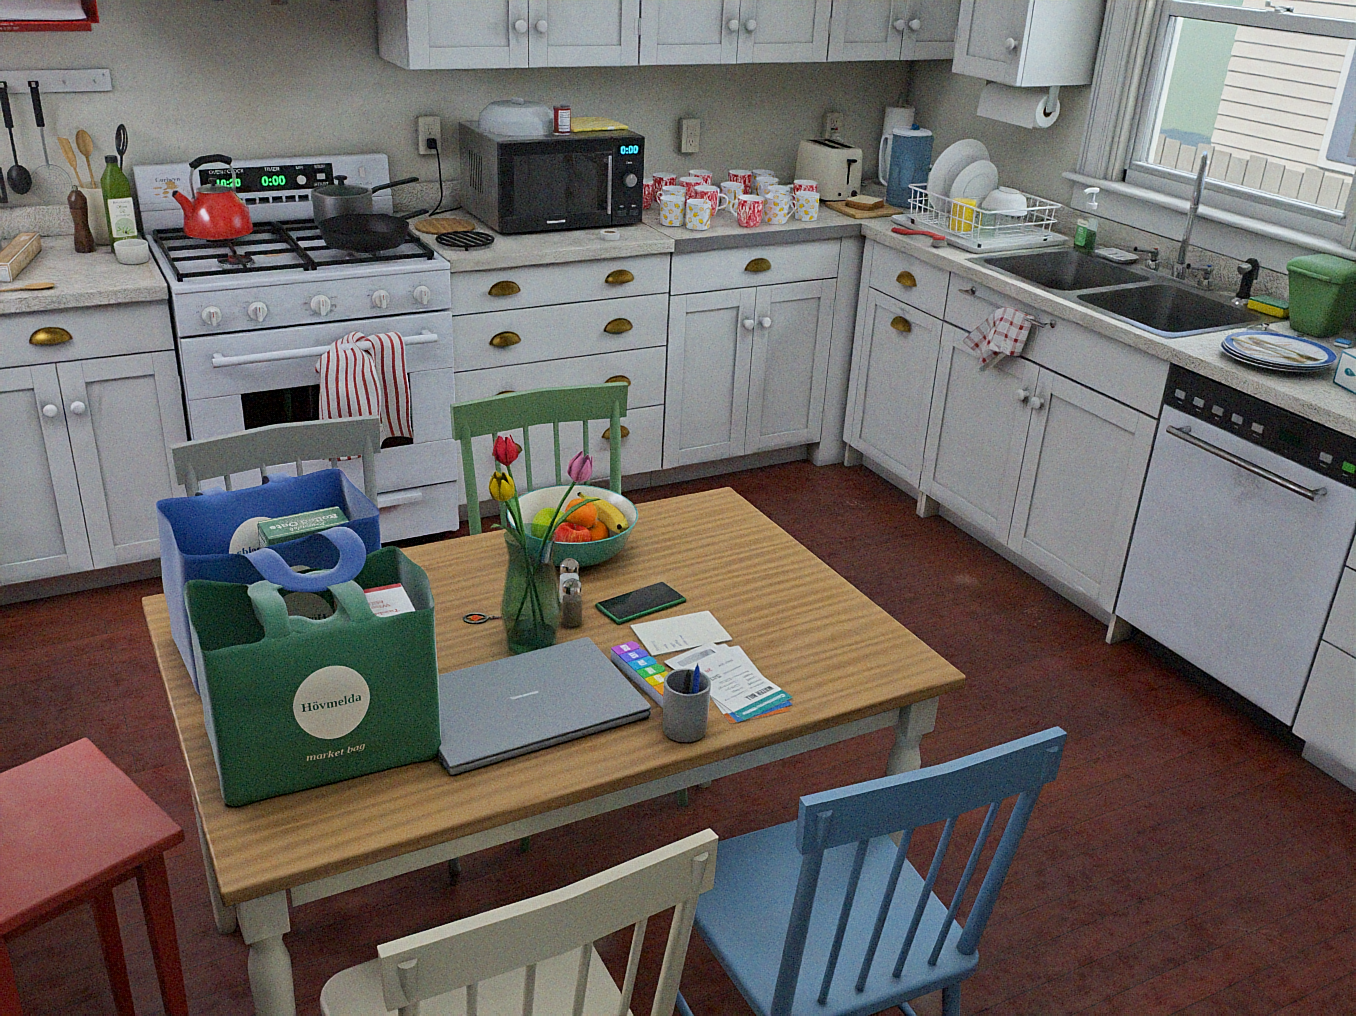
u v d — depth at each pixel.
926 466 4.213
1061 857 2.799
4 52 3.441
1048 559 3.763
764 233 4.100
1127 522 3.456
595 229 4.027
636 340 4.071
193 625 1.792
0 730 3.042
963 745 3.156
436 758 1.830
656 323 4.080
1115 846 2.840
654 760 1.848
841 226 4.232
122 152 3.606
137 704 3.160
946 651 3.549
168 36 3.610
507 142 3.765
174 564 1.908
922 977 1.886
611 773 1.817
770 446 4.517
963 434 4.026
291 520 2.050
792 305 4.311
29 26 3.439
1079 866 2.775
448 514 3.943
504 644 2.112
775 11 4.123
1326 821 2.951
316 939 2.489
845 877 2.072
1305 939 2.606
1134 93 3.940
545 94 4.201
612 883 1.414
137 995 2.347
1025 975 2.485
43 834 1.838
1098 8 3.944
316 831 1.680
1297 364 2.992
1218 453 3.073
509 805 1.744
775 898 2.021
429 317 3.630
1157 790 3.028
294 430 2.536
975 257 3.903
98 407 3.380
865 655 2.130
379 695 1.729
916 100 4.842
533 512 2.452
